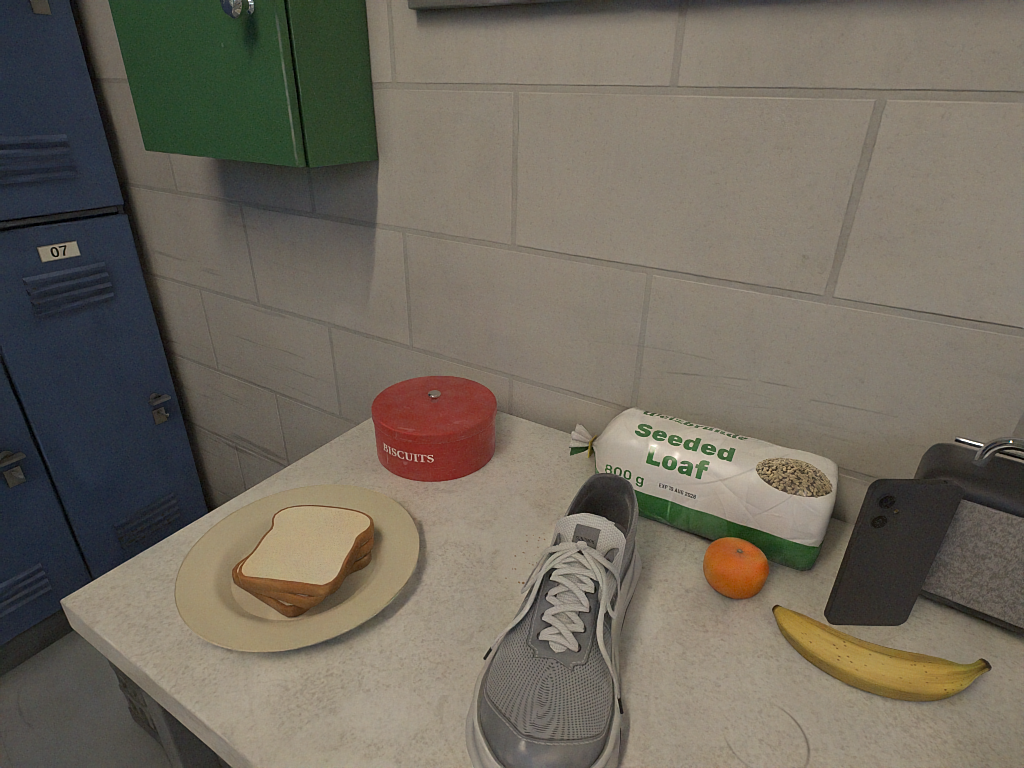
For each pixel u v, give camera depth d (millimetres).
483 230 833
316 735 460
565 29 671
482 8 713
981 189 533
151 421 1410
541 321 839
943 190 547
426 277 922
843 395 662
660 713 482
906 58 526
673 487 650
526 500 730
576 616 468
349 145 829
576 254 770
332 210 975
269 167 1016
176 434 1474
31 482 1223
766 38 575
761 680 511
